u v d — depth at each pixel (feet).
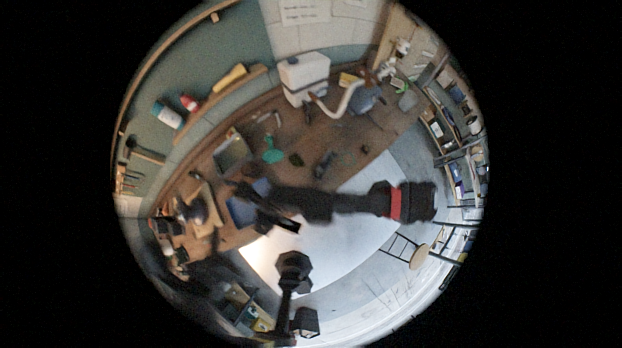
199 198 1.713
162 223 1.239
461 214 2.644
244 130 2.082
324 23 1.034
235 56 1.036
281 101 2.167
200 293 0.168
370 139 1.824
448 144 2.793
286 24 0.912
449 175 3.037
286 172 1.818
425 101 1.960
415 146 4.542
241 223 1.665
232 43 0.828
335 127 1.927
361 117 1.939
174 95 0.838
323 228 1.738
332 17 0.915
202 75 0.957
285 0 0.491
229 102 1.750
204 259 0.352
